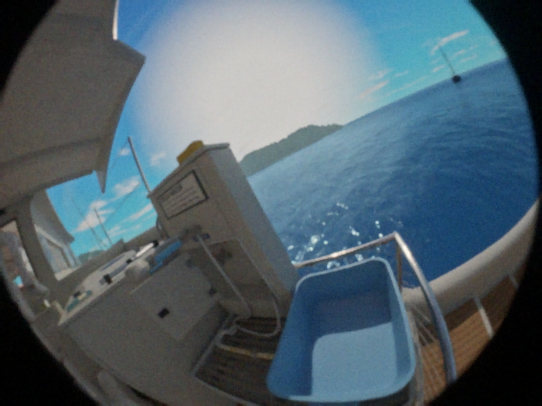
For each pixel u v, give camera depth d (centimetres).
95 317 19.7
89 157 104.1
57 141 52.6
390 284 29.8
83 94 48.6
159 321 35.2
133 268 25.7
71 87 36.2
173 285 46.2
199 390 25.7
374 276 39.6
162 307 38.9
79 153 86.5
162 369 24.4
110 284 32.1
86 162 105.4
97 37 26.3
